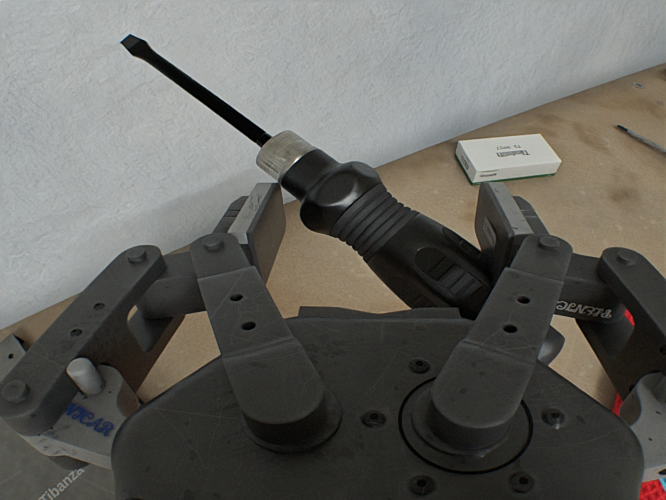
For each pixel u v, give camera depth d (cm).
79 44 20.9
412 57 35.7
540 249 9.8
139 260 10.1
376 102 38.3
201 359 33.4
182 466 5.5
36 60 20.1
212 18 24.2
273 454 5.7
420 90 39.9
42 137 24.1
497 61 41.9
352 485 5.2
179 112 28.7
